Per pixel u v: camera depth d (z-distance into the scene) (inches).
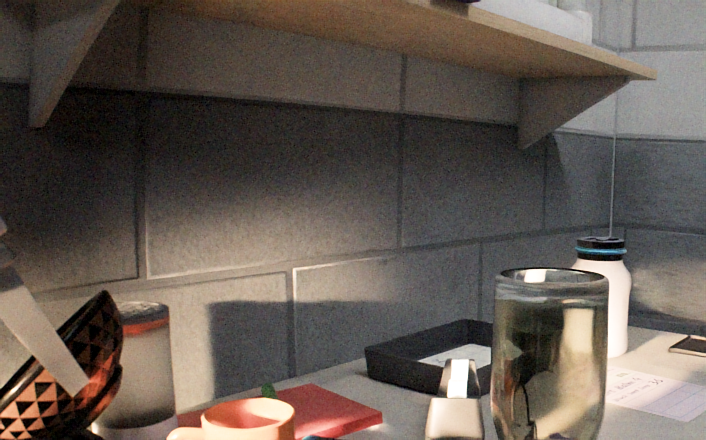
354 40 37.49
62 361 15.27
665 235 68.62
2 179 22.75
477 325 45.75
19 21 22.55
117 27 26.44
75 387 15.65
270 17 30.67
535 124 54.04
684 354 46.24
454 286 49.74
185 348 31.10
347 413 30.84
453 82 47.54
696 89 65.92
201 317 31.85
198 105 30.66
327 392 33.45
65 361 15.34
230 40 31.75
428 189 46.43
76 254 25.89
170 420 25.21
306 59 36.17
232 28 31.75
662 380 40.15
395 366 36.57
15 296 14.02
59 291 25.34
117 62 26.69
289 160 35.95
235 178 33.00
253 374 34.86
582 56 41.93
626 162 70.06
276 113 34.85
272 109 34.59
